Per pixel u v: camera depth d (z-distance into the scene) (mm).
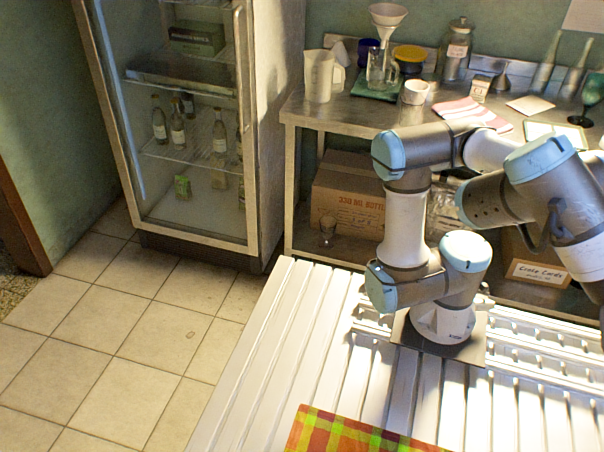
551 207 445
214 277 2277
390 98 1742
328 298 1061
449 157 731
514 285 2031
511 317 1017
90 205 2457
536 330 1030
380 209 2072
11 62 1827
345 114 1679
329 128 1665
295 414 864
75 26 2099
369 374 940
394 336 961
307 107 1707
